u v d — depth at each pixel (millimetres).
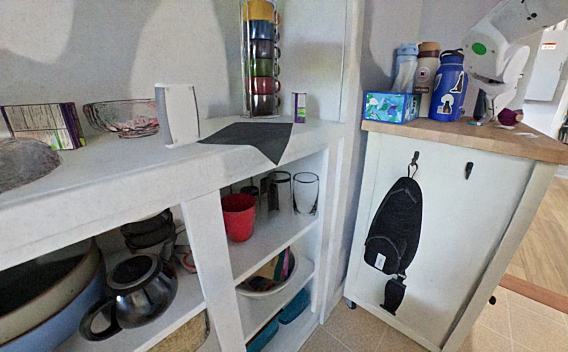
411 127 534
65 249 358
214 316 359
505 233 454
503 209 453
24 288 302
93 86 371
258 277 648
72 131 279
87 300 282
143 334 298
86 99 367
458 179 507
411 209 554
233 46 577
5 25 269
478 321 807
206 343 473
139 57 417
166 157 257
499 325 783
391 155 614
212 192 300
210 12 503
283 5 554
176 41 463
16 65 288
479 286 516
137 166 226
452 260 560
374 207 696
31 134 262
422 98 726
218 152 278
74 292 265
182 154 269
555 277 982
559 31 1945
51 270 336
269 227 574
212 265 330
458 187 511
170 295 321
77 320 268
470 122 612
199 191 284
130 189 202
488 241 488
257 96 558
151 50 430
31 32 291
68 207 166
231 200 546
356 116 616
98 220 199
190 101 300
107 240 444
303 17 523
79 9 327
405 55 700
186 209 275
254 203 503
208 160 264
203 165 261
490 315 827
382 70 696
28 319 215
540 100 2278
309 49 538
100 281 313
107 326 304
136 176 204
